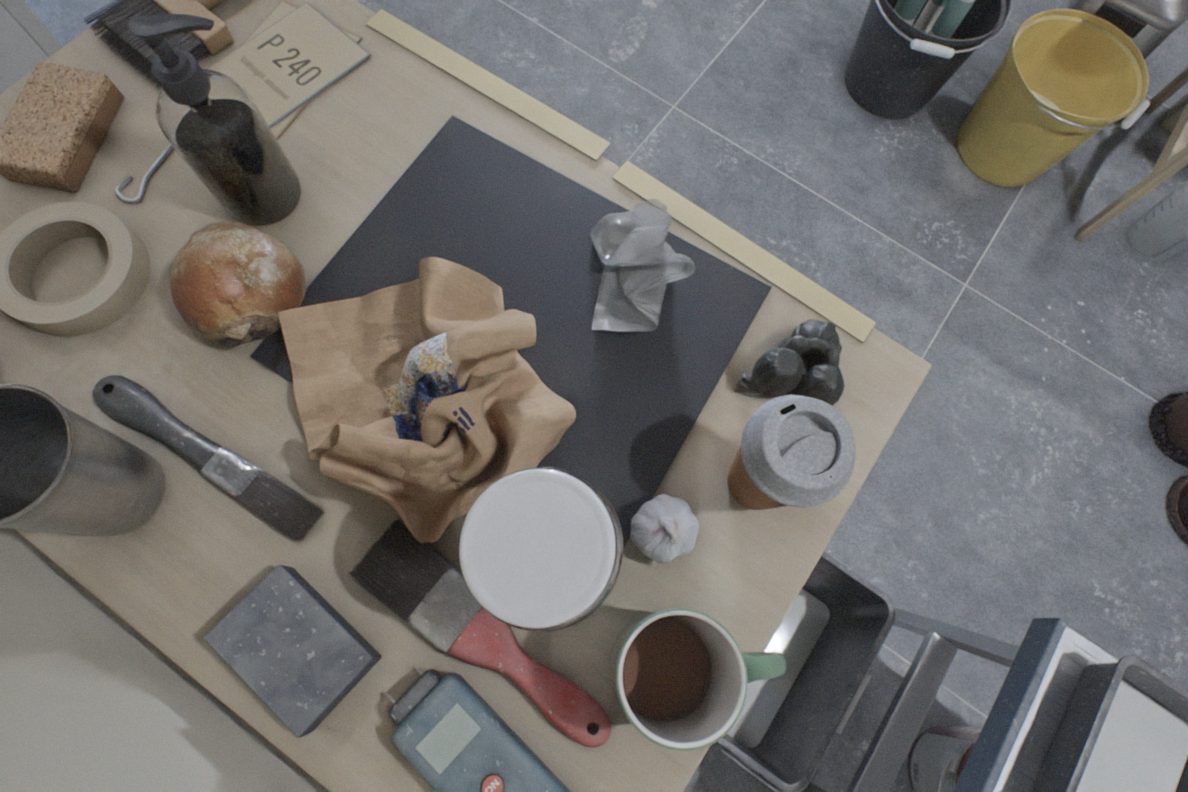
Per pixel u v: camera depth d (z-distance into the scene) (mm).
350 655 462
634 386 559
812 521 538
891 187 1569
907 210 1552
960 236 1539
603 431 545
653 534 488
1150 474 1389
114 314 546
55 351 541
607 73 1618
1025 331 1474
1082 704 733
